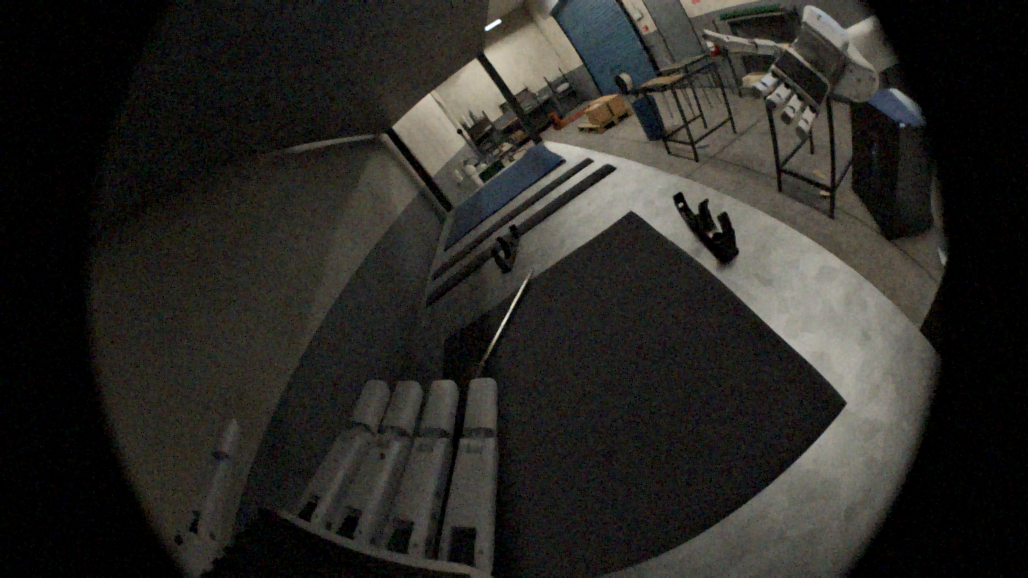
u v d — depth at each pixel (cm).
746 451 9.1
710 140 212.0
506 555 12.6
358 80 37.9
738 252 17.8
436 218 101.6
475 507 6.4
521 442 19.4
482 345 32.0
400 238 66.9
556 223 42.6
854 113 40.1
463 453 8.7
